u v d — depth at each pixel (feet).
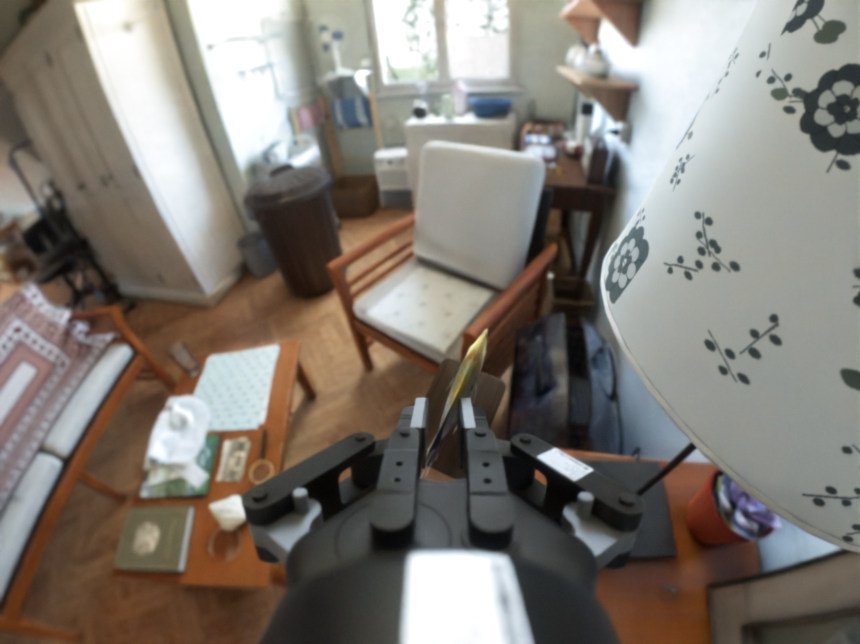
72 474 2.852
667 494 1.339
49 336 3.461
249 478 2.930
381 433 4.388
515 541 0.261
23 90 3.709
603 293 0.610
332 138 9.369
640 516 0.276
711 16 1.553
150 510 2.550
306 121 7.996
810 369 0.252
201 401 3.632
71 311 3.840
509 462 0.420
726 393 0.340
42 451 2.736
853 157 0.186
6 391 2.747
